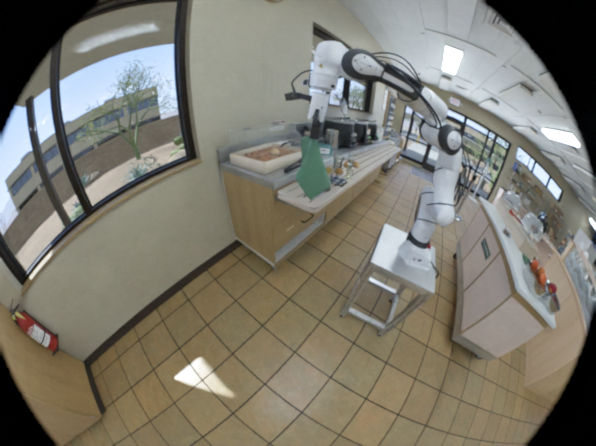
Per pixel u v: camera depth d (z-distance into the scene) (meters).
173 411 0.645
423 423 0.559
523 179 1.812
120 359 0.789
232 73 0.788
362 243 1.883
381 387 0.854
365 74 0.293
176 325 1.136
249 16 0.490
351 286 1.485
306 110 1.523
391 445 0.500
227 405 0.770
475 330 0.711
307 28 0.812
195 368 0.923
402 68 2.476
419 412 0.639
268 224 1.151
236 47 0.654
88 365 0.577
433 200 0.578
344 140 1.498
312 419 0.735
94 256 0.637
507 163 2.162
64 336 0.404
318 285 1.491
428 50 1.078
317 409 0.785
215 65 0.668
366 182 2.466
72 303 0.505
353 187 2.053
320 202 0.869
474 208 3.051
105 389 0.529
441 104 0.317
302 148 0.635
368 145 1.838
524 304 0.358
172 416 0.614
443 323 1.143
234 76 0.815
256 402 0.810
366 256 1.745
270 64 0.920
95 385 0.492
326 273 1.585
